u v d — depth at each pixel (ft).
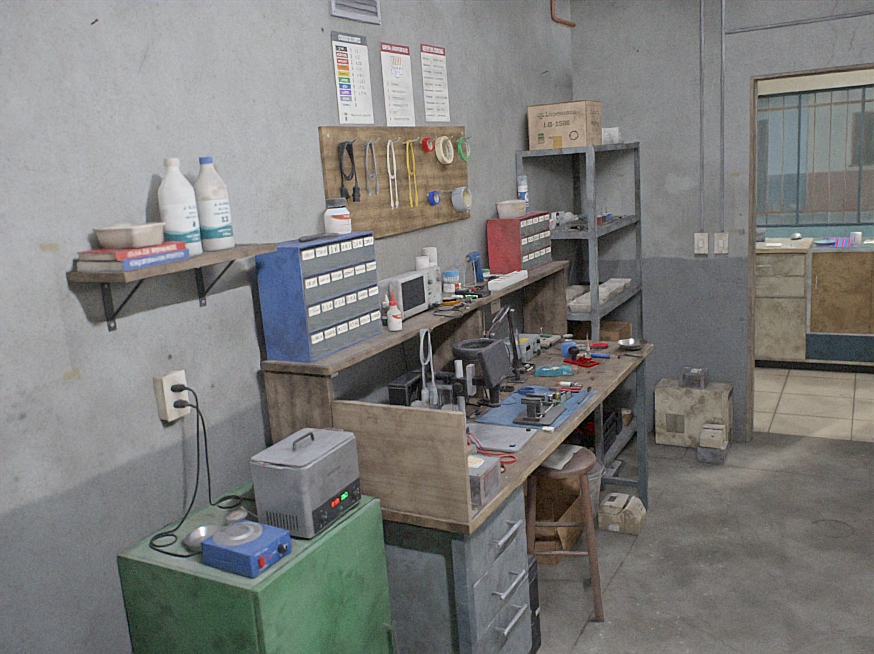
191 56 6.812
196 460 7.040
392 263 9.820
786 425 16.035
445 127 10.797
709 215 14.729
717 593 10.308
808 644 9.146
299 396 7.339
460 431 6.557
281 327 7.343
